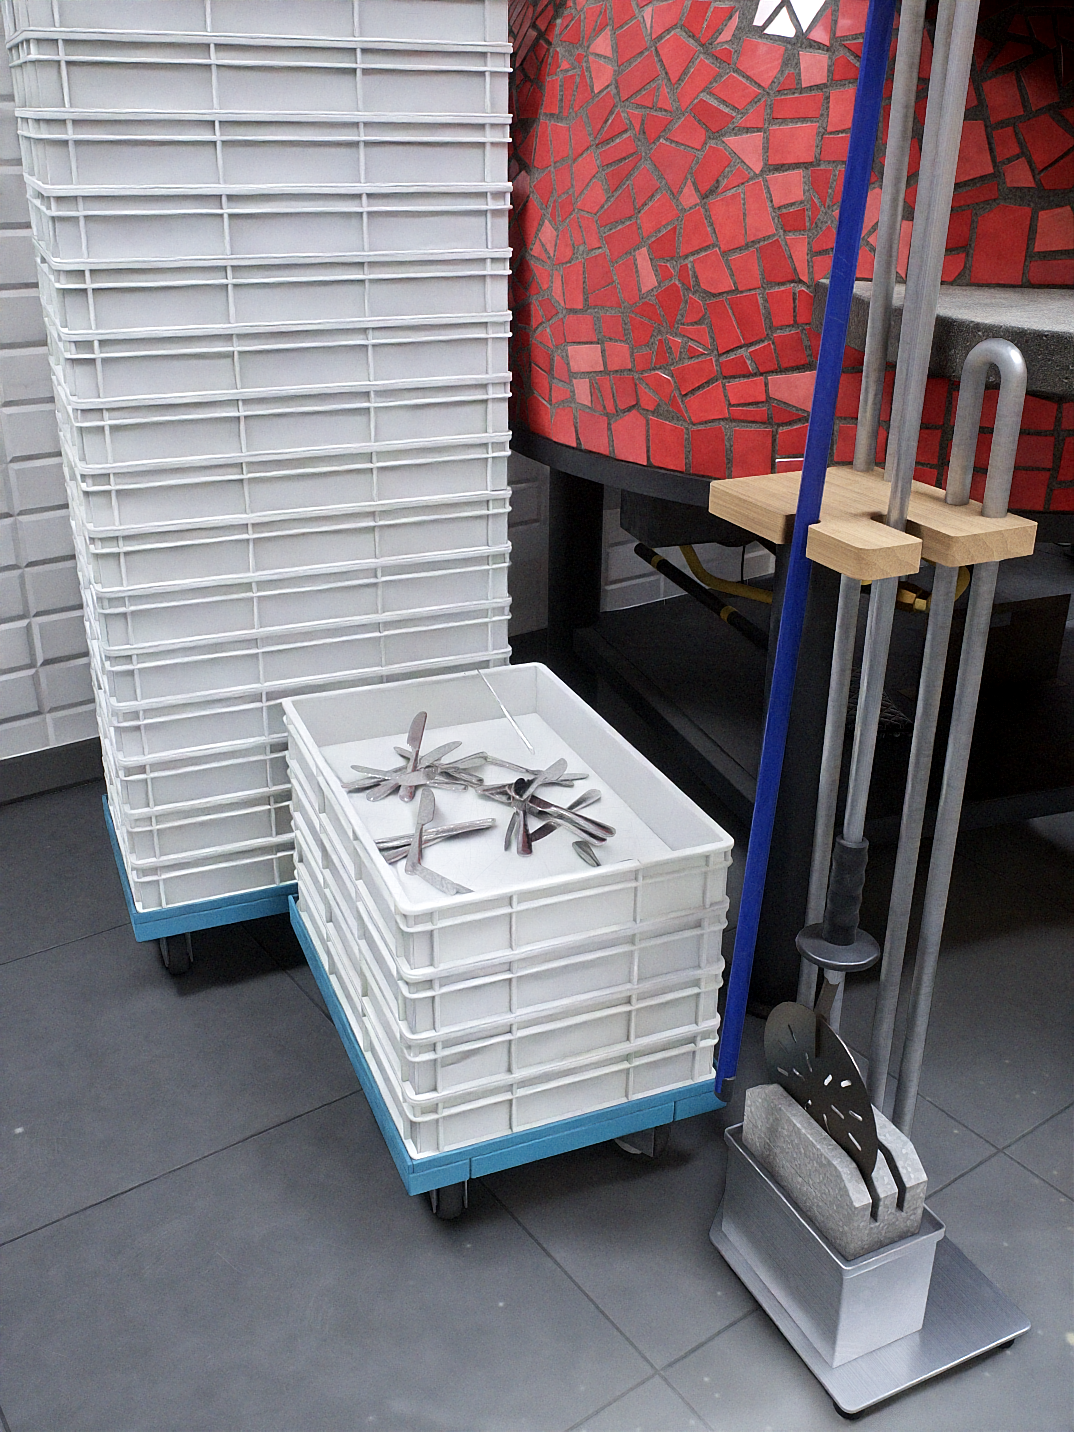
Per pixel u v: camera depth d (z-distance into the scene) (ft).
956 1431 4.640
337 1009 5.870
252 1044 6.519
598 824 5.651
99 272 5.425
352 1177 5.713
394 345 6.006
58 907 7.615
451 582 6.558
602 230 5.649
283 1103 6.134
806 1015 4.656
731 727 7.597
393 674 6.628
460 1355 4.901
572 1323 5.036
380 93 5.585
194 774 6.411
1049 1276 5.268
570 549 8.839
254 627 6.252
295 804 6.335
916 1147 5.919
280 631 6.280
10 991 6.887
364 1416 4.667
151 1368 4.835
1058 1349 4.955
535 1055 5.099
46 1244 5.357
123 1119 6.024
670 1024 5.309
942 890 4.545
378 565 6.344
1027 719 7.746
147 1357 4.877
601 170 5.593
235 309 5.684
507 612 6.732
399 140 5.657
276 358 5.826
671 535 7.584
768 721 4.222
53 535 8.329
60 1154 5.818
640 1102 5.330
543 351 6.194
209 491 5.932
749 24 5.091
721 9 5.151
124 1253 5.319
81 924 7.459
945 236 3.661
